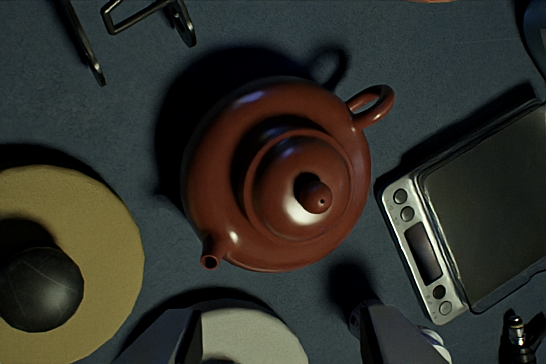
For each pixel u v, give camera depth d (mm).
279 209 350
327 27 415
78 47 371
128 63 381
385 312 181
